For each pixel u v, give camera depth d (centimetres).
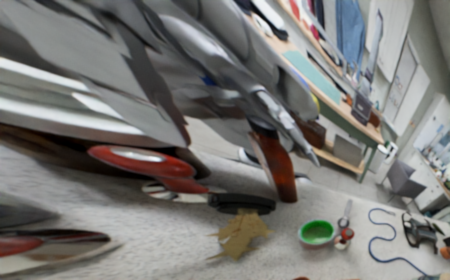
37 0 14.8
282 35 122.6
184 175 23.3
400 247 51.6
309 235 32.9
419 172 310.6
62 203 22.7
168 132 17.7
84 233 20.9
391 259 43.6
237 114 24.9
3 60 20.6
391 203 231.4
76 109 22.1
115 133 22.2
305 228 30.9
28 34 14.5
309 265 29.0
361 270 35.3
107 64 15.2
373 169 258.9
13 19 14.3
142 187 25.8
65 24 14.9
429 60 286.8
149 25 19.8
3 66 20.2
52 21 14.5
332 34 248.0
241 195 24.8
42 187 23.0
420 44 270.7
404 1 225.6
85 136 21.8
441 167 313.7
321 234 34.8
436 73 302.6
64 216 22.1
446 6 219.9
